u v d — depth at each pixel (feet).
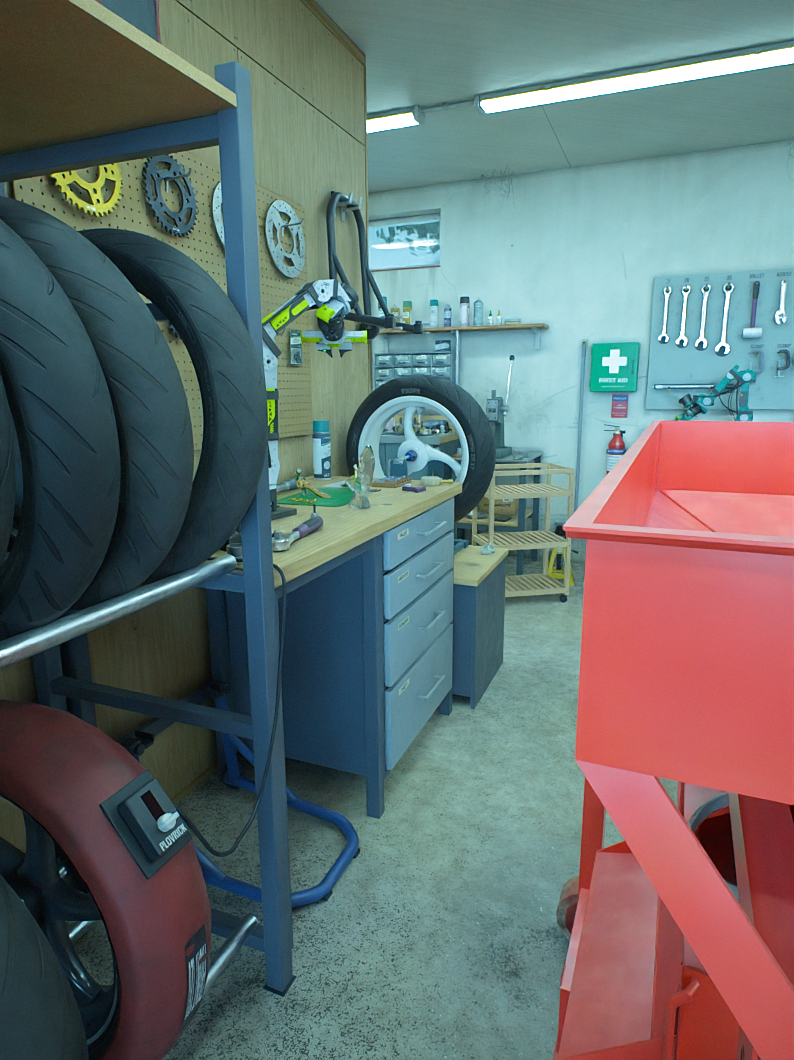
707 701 1.016
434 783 6.745
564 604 12.205
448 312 14.790
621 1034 2.517
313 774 6.916
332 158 8.282
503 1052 4.023
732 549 0.934
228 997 4.397
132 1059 3.042
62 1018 2.493
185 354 5.963
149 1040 3.027
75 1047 2.532
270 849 4.205
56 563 2.492
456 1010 4.295
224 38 6.265
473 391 15.261
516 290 14.467
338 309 5.784
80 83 3.048
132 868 2.914
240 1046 4.070
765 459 3.743
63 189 4.589
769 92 10.145
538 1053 4.015
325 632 6.169
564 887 4.866
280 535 4.504
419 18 8.034
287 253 7.386
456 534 14.160
